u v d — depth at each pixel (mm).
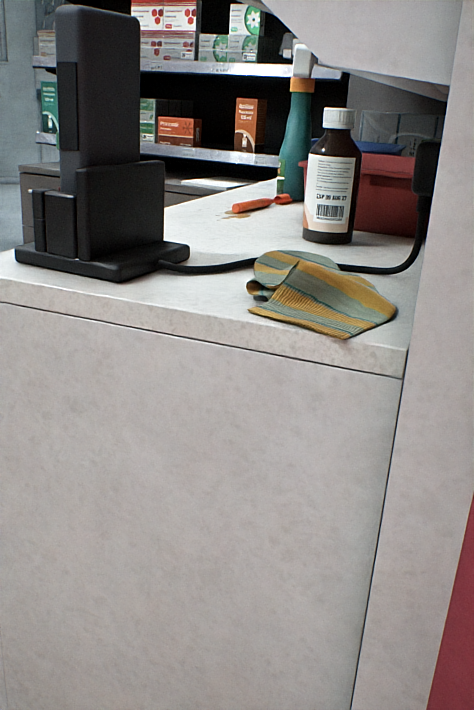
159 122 1898
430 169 502
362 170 710
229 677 536
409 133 1282
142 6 1820
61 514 549
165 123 1890
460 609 410
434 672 466
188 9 1761
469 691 411
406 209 713
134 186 528
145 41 1844
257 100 1742
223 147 2016
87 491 530
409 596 428
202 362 452
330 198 652
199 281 513
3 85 6761
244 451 462
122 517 525
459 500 395
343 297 449
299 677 509
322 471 444
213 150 1889
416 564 419
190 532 503
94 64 477
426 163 502
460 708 421
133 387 480
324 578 471
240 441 461
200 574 513
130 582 544
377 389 411
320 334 414
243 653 522
